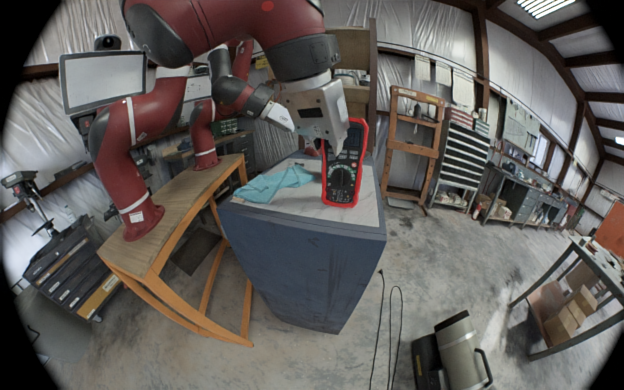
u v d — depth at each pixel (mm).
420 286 972
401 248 1373
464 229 1522
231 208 336
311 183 456
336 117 204
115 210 423
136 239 202
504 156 1347
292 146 2533
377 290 1004
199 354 388
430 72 1402
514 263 782
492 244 1172
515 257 843
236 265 1140
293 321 695
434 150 1563
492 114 1268
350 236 276
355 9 1081
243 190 408
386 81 1697
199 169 664
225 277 1010
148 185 869
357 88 636
